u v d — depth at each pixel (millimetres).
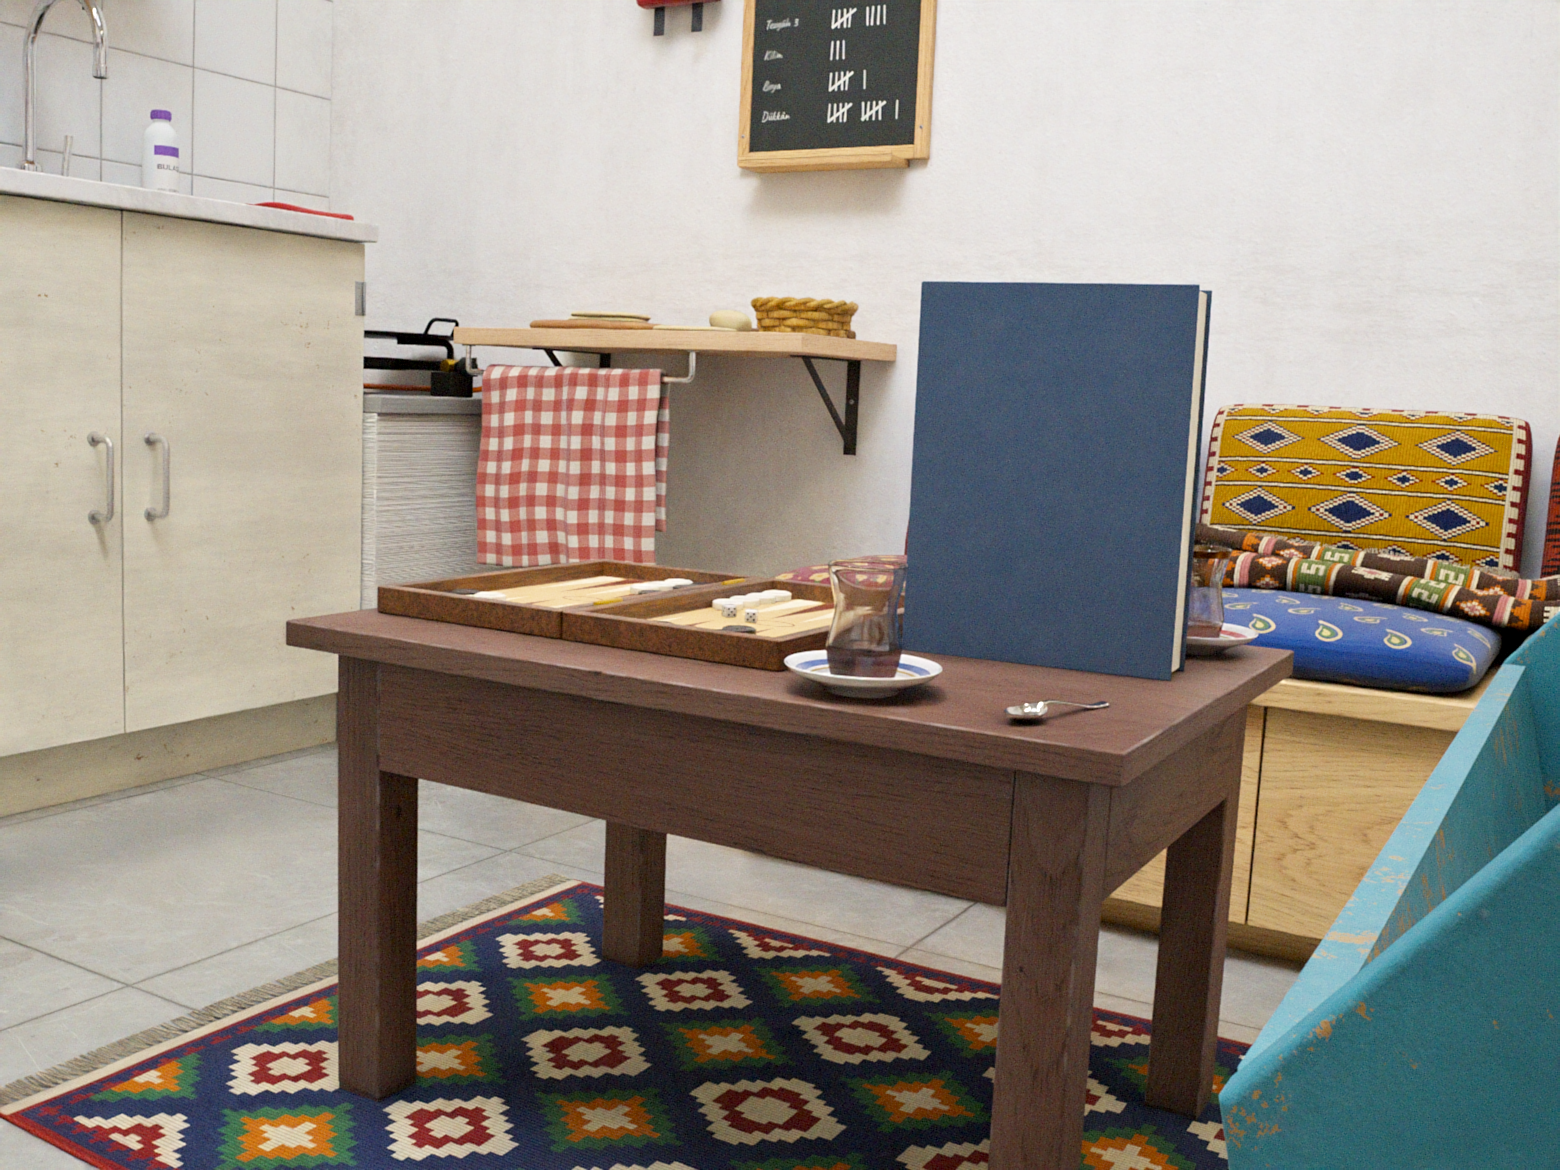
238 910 1767
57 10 2558
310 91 3062
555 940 1713
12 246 1948
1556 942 323
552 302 2866
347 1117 1274
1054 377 1173
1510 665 1060
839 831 1046
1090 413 1163
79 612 2093
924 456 1226
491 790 1204
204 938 1673
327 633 1240
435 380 2695
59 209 2001
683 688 1065
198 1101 1286
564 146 2822
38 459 2014
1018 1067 992
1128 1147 1281
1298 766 1673
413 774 1245
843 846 1045
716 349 2307
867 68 2482
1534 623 1750
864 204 2521
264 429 2345
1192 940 1324
